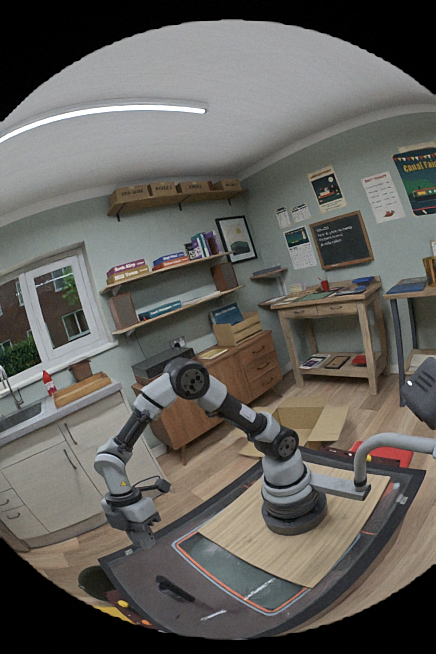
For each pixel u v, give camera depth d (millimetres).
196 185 2387
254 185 2843
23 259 1619
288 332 2712
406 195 1707
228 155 2234
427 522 745
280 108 1460
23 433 1117
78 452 1360
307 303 2375
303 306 2468
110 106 898
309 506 552
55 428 1288
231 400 500
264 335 2552
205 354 2424
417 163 1476
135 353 2231
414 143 1387
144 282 2300
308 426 2062
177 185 2312
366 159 1822
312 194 2388
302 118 1657
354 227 2205
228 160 2362
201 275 2661
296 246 2772
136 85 833
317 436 1620
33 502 1069
